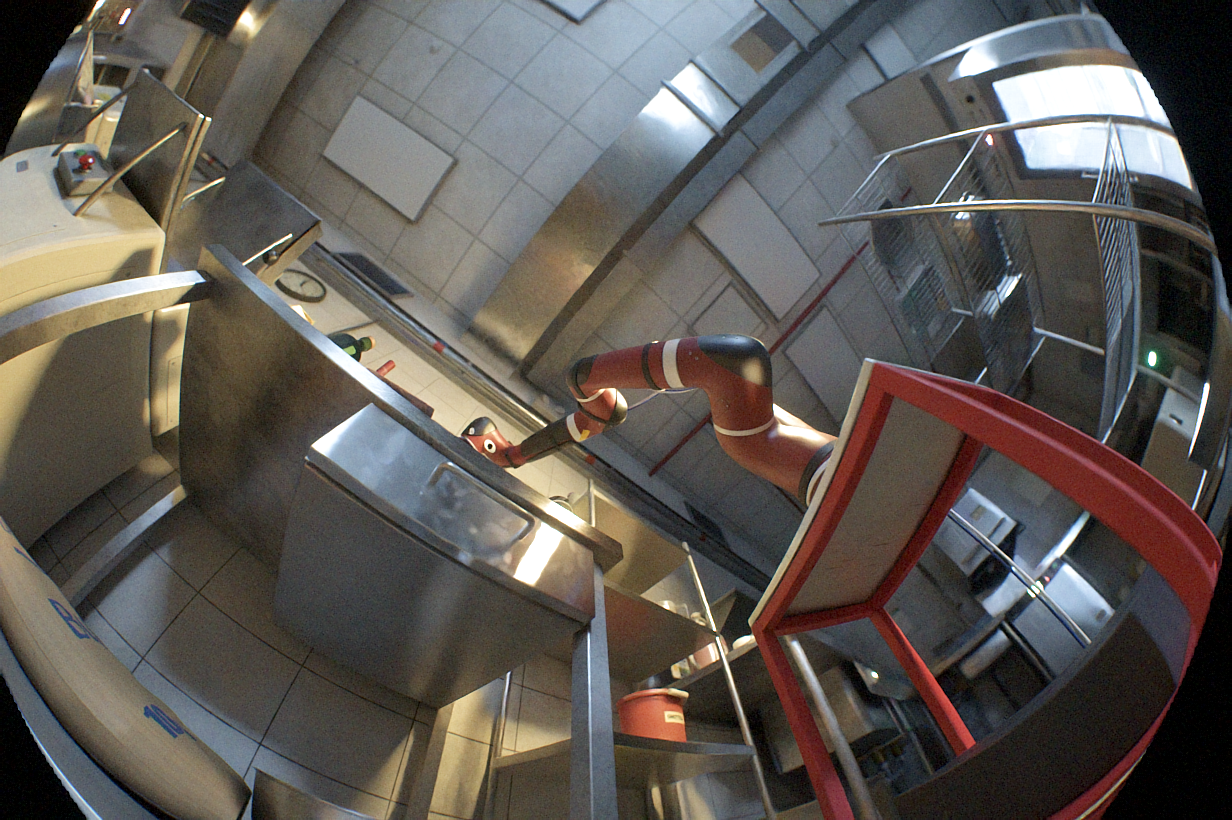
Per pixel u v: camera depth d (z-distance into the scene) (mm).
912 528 402
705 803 782
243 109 1329
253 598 515
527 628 421
